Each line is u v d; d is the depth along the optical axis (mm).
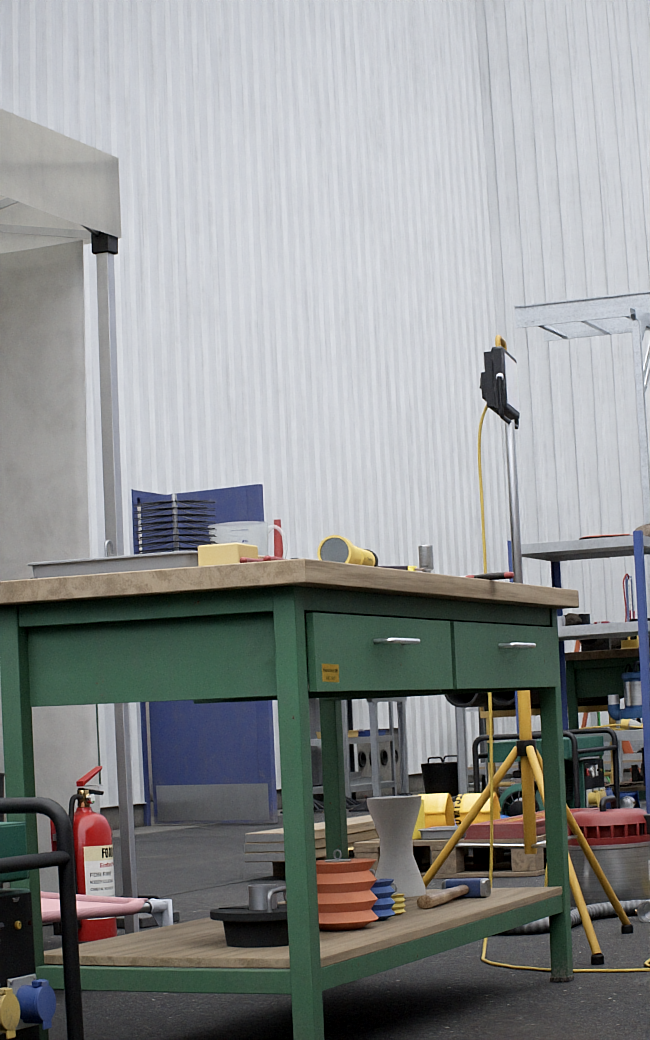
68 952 3168
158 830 12979
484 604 4518
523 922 4596
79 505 6438
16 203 6682
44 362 6512
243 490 13408
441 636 4233
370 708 14606
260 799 13217
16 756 3840
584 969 4990
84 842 5914
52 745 6417
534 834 5538
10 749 3846
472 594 4322
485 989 4791
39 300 6532
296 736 3631
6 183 5934
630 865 6401
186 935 4120
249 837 8491
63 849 3183
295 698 3636
